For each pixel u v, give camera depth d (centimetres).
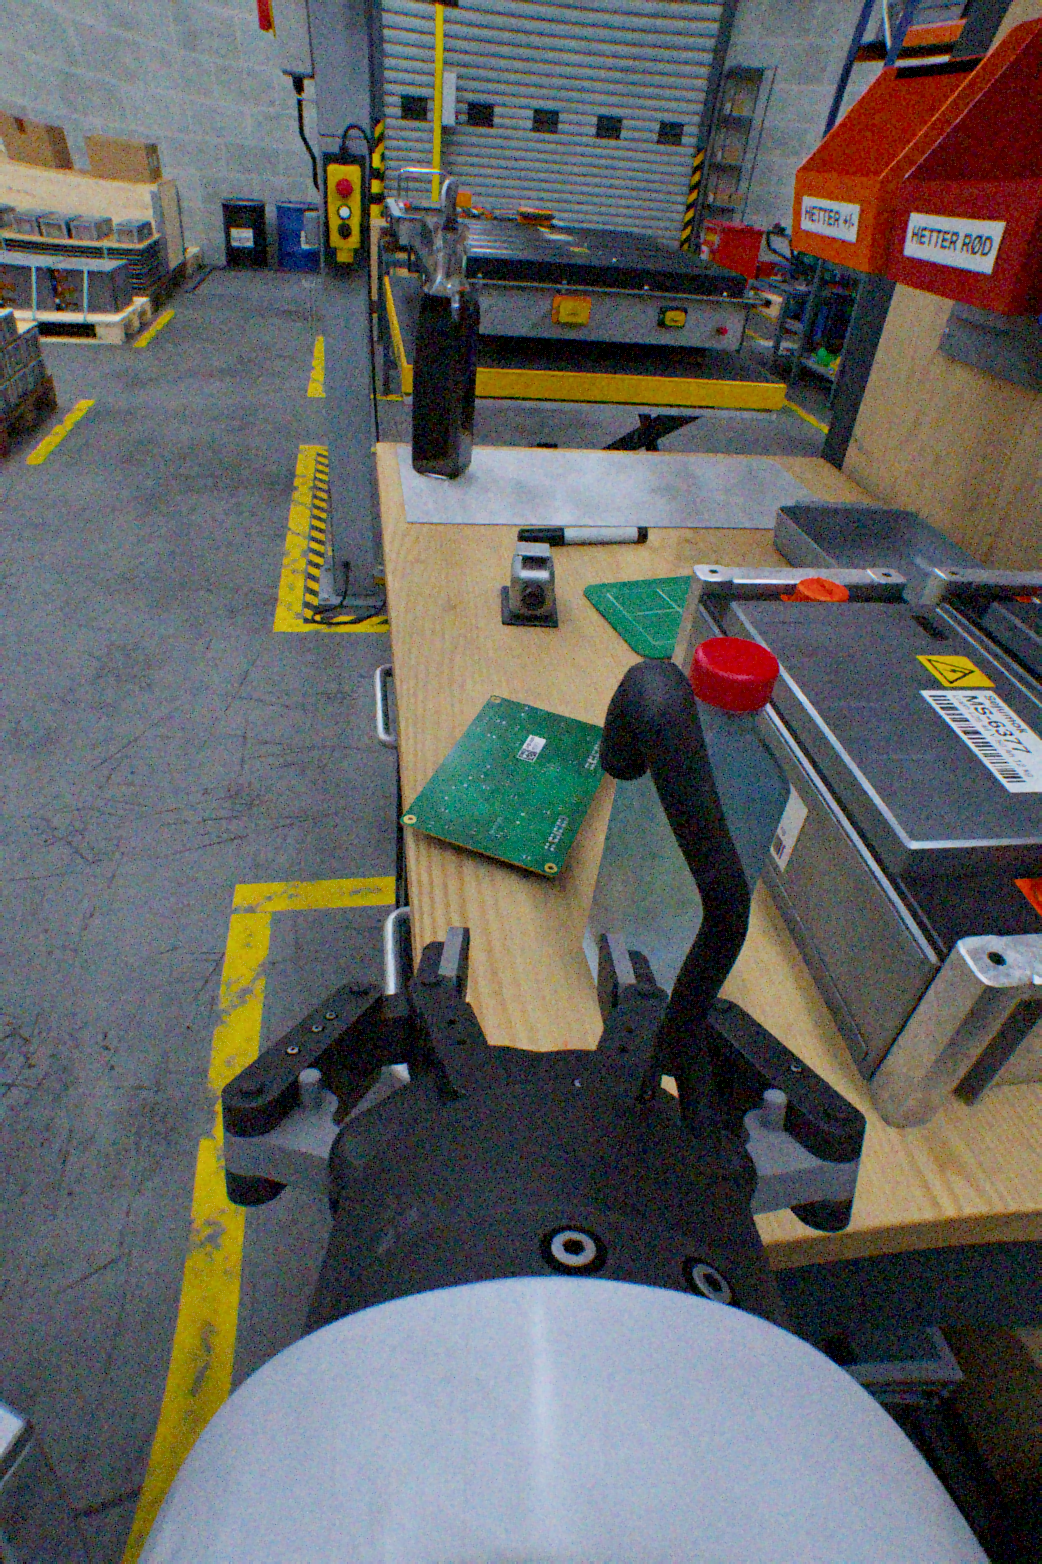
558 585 76.5
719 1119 15.3
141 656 227.1
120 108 715.3
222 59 705.0
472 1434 7.0
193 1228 113.0
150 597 253.8
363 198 198.4
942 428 91.1
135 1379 99.4
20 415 360.9
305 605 257.1
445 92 710.2
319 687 221.7
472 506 89.8
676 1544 6.4
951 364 89.1
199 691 216.0
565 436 417.3
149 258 589.0
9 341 347.4
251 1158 17.2
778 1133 17.8
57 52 697.7
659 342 228.7
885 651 48.2
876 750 40.1
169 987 144.2
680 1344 7.9
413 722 57.5
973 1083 36.5
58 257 522.8
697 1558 6.4
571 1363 7.6
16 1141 120.3
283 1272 109.6
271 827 177.6
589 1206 11.0
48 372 448.7
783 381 556.7
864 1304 41.4
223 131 730.4
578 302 216.9
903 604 53.5
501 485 95.6
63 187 609.9
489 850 46.0
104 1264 108.4
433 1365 7.7
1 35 693.7
